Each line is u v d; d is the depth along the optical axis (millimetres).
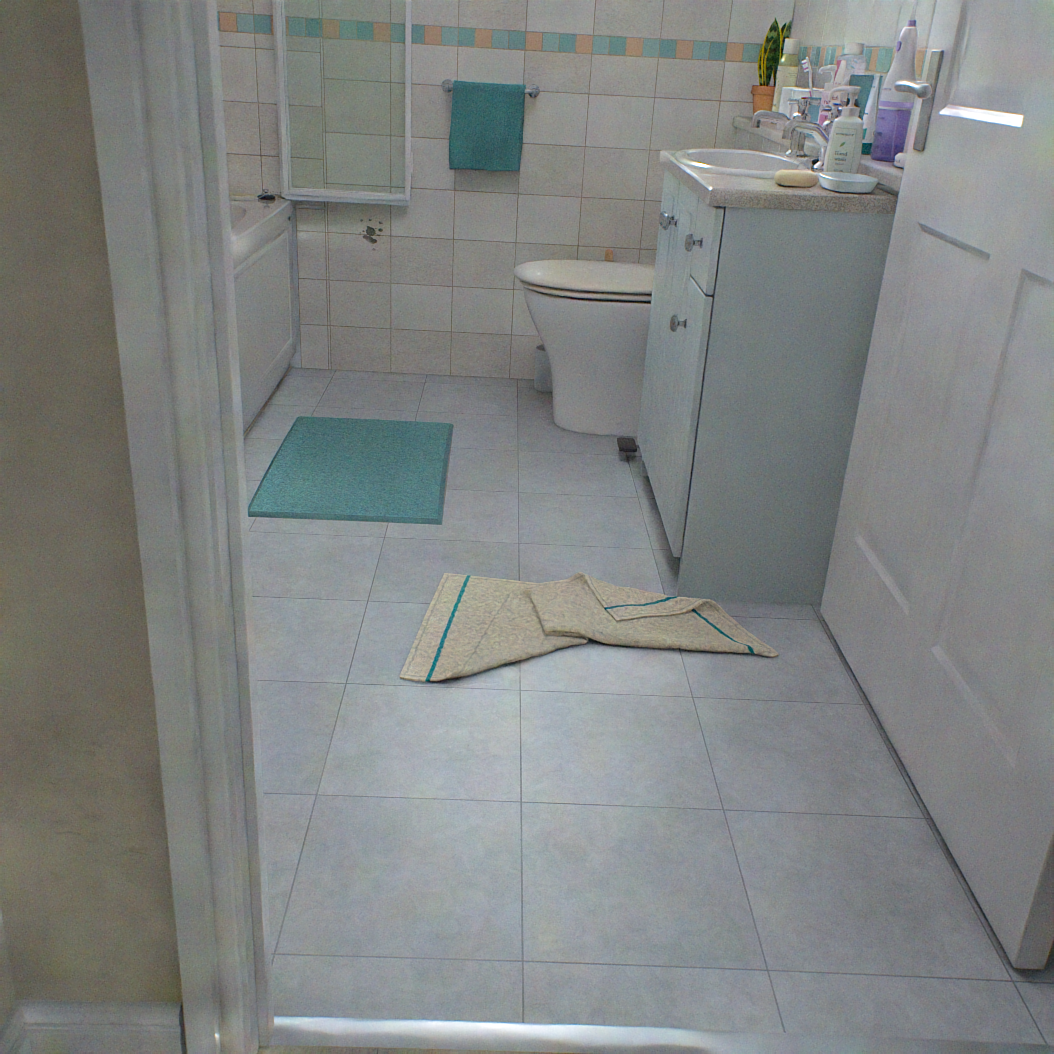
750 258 1969
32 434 892
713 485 2150
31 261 836
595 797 1643
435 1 3192
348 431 3056
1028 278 1418
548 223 3451
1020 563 1394
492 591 2229
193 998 1125
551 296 2983
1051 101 1373
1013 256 1450
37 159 806
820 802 1662
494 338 3601
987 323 1516
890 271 1902
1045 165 1379
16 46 775
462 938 1374
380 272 3509
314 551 2366
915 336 1777
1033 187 1407
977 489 1537
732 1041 1253
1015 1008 1325
